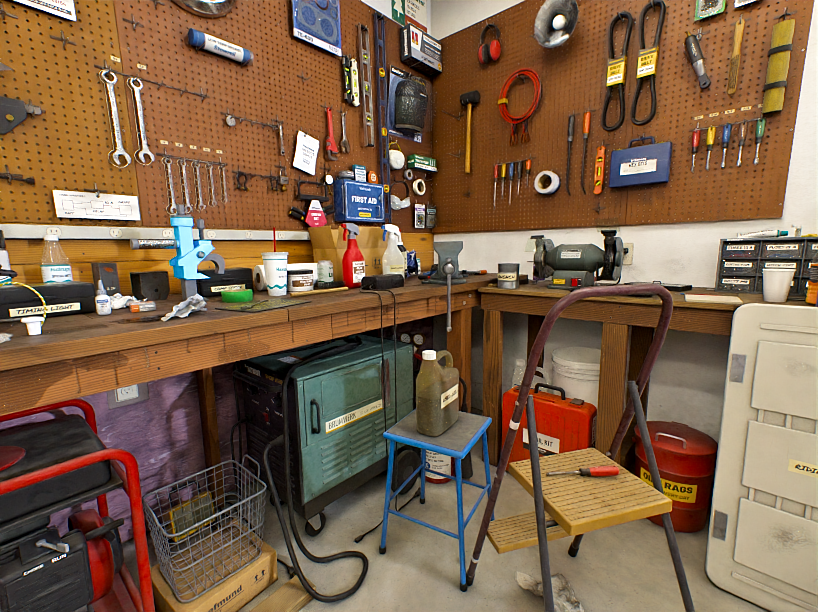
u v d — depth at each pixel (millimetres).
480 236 2514
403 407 1778
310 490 1426
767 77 1511
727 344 1752
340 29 2022
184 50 1507
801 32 1485
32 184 1232
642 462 1602
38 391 769
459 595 1270
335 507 1702
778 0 1510
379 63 2238
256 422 1562
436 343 2872
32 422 1291
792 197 1563
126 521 1519
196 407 1666
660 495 975
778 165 1560
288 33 1813
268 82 1762
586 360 2059
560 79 2053
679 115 1745
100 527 999
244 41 1669
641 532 1536
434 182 2672
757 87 1573
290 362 1530
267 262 1435
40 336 822
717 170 1682
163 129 1477
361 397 1572
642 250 1923
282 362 1533
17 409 750
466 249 2597
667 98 1766
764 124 1551
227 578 1220
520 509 1672
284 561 1418
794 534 1160
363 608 1230
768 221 1616
